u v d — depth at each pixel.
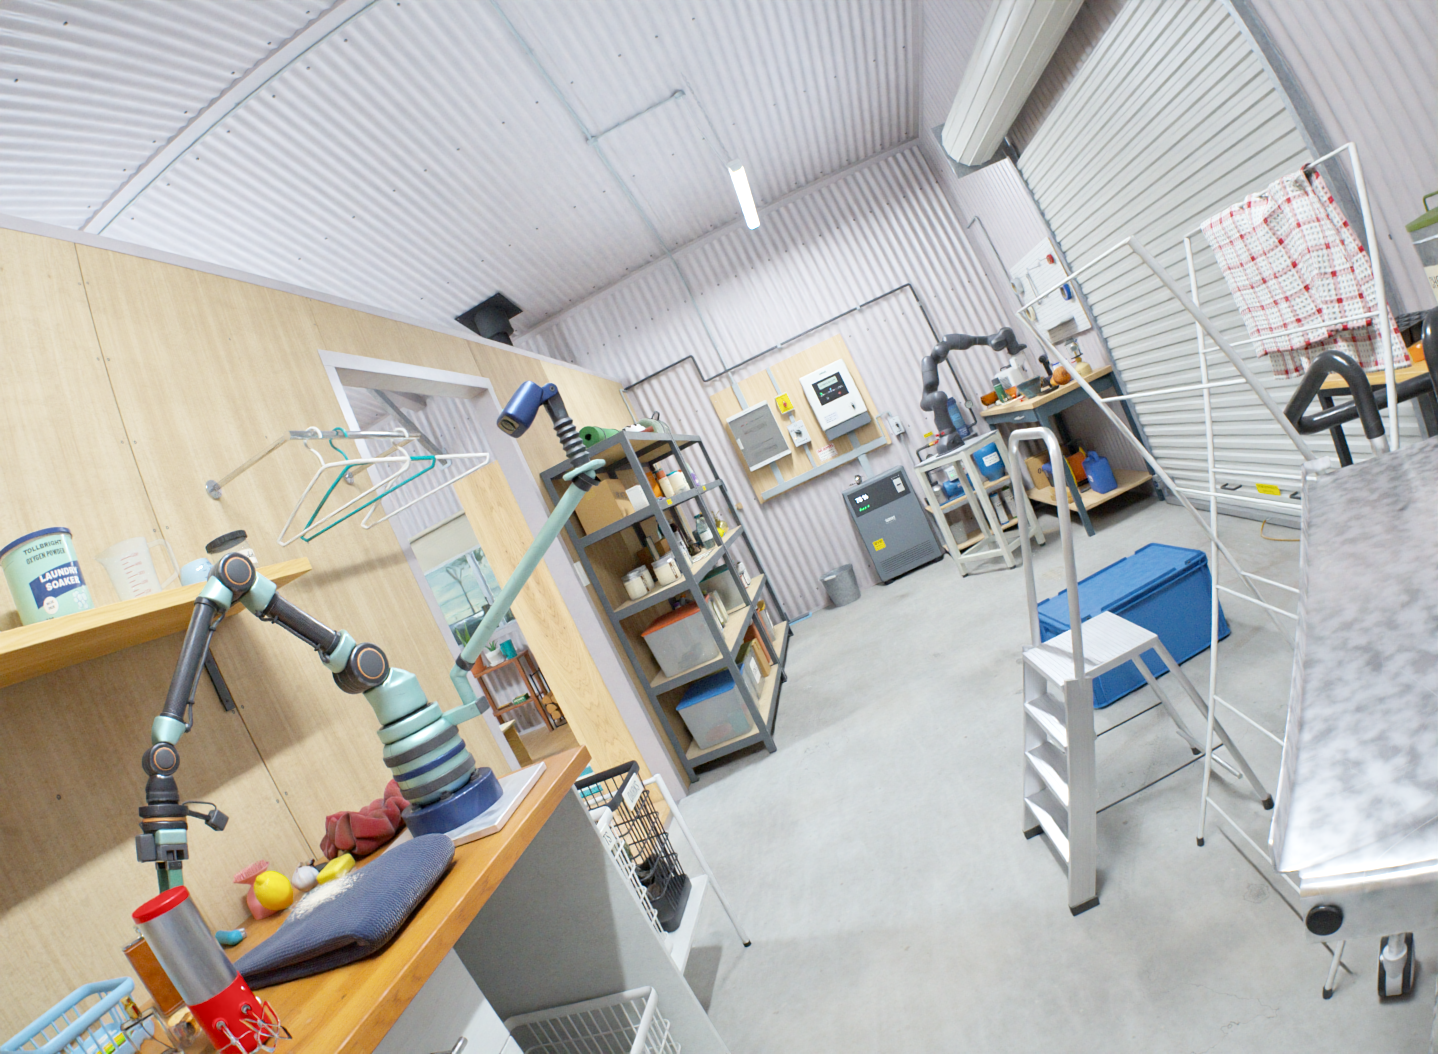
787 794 2.998
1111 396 4.503
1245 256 1.155
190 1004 0.609
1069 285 4.271
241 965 0.805
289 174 3.576
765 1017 1.687
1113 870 1.586
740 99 4.546
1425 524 0.533
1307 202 0.936
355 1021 0.635
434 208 4.393
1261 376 2.656
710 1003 1.839
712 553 4.332
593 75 3.891
